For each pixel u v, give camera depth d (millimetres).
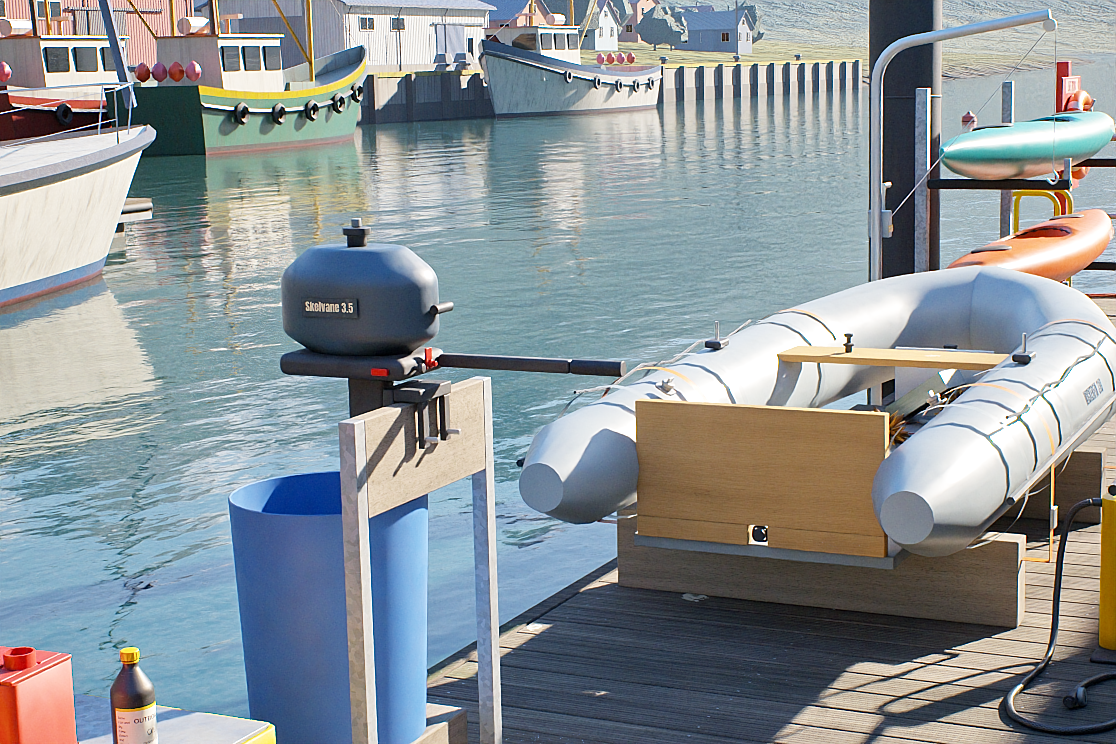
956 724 4755
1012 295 7353
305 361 4120
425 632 4297
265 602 4129
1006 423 5322
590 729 4778
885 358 6441
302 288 4076
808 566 5779
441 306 4044
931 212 10825
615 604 5876
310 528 4051
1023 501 6828
